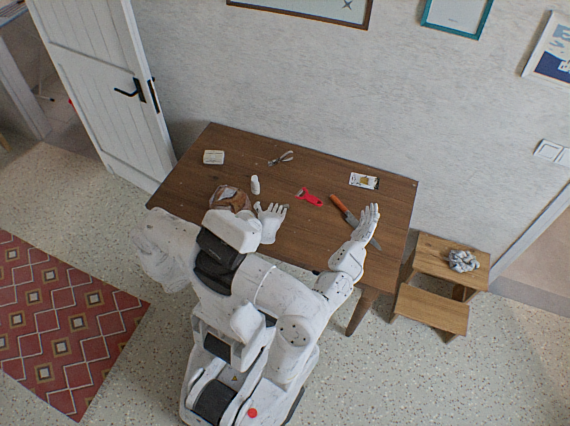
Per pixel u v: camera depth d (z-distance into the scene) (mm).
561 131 1188
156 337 1943
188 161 1698
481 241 1801
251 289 785
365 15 1162
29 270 2162
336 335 1965
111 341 1915
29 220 2403
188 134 2059
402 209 1538
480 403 1728
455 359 1873
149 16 1508
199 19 1434
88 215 2435
